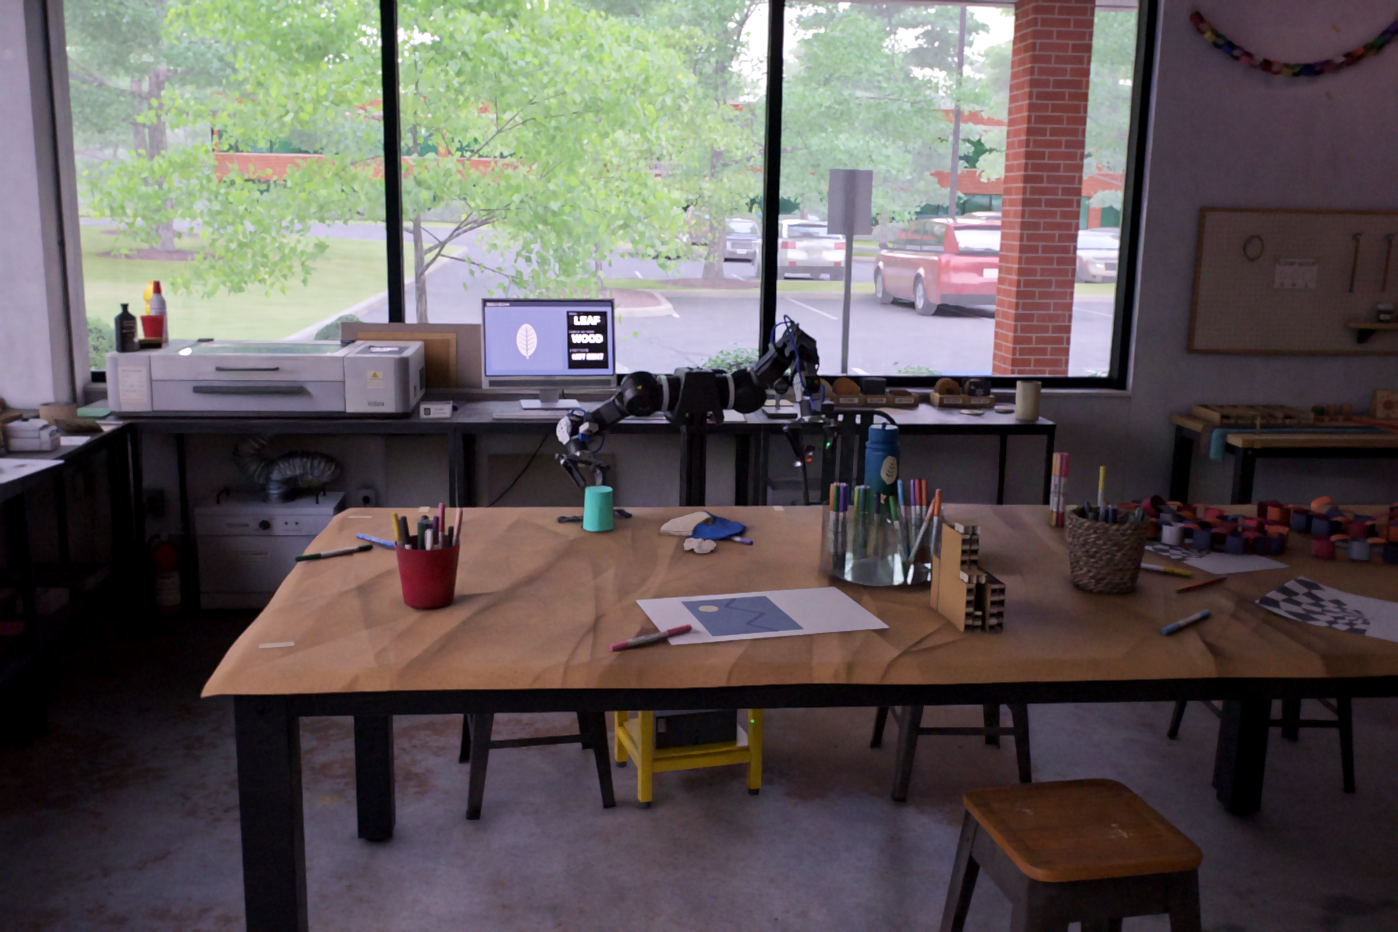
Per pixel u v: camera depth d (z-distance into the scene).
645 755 3.665
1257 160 5.742
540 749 4.088
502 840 3.496
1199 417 5.815
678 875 3.329
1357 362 5.969
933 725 4.336
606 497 3.161
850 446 4.531
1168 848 2.163
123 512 4.928
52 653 4.871
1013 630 2.474
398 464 5.632
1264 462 6.023
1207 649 2.384
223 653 4.904
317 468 5.393
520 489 5.693
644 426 5.086
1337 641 2.443
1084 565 2.735
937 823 3.639
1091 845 2.168
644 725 3.646
